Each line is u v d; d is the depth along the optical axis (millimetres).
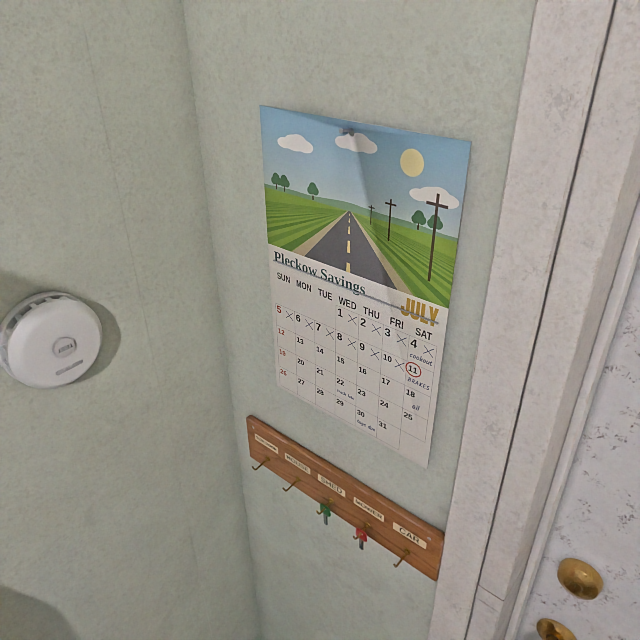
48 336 663
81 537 868
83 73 633
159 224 783
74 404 775
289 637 1348
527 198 503
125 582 983
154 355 857
